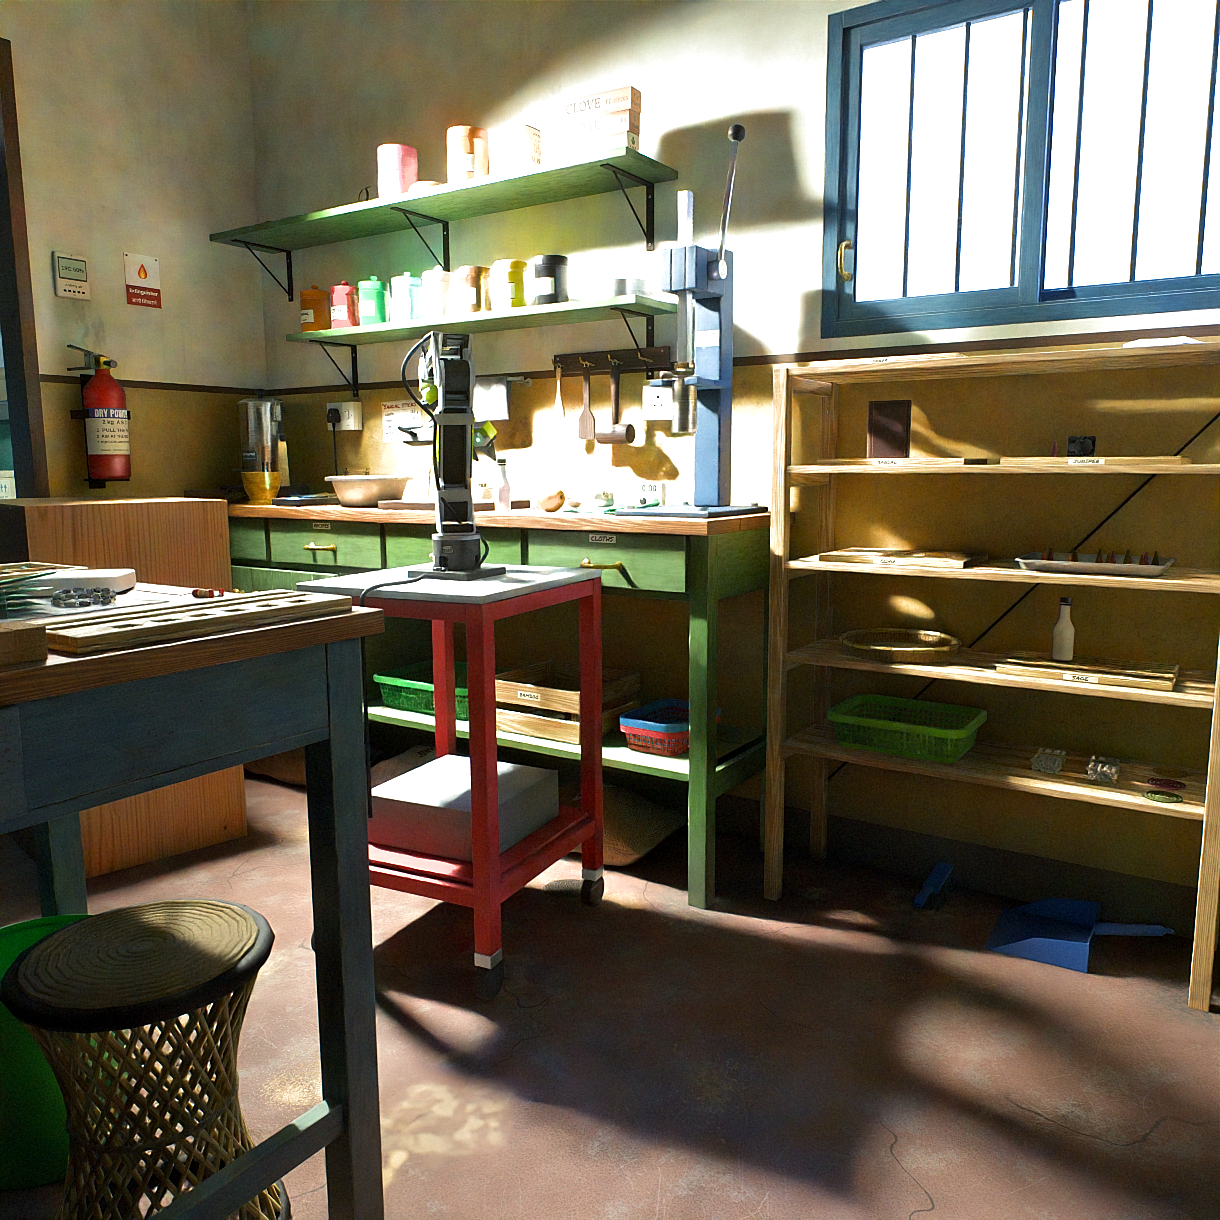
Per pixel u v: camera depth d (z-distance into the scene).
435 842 1.902
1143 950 1.976
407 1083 1.563
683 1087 1.550
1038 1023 1.722
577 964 1.932
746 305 2.389
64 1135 1.343
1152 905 2.057
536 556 2.282
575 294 2.656
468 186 2.508
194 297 3.144
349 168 3.056
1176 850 2.019
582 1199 1.315
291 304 3.276
